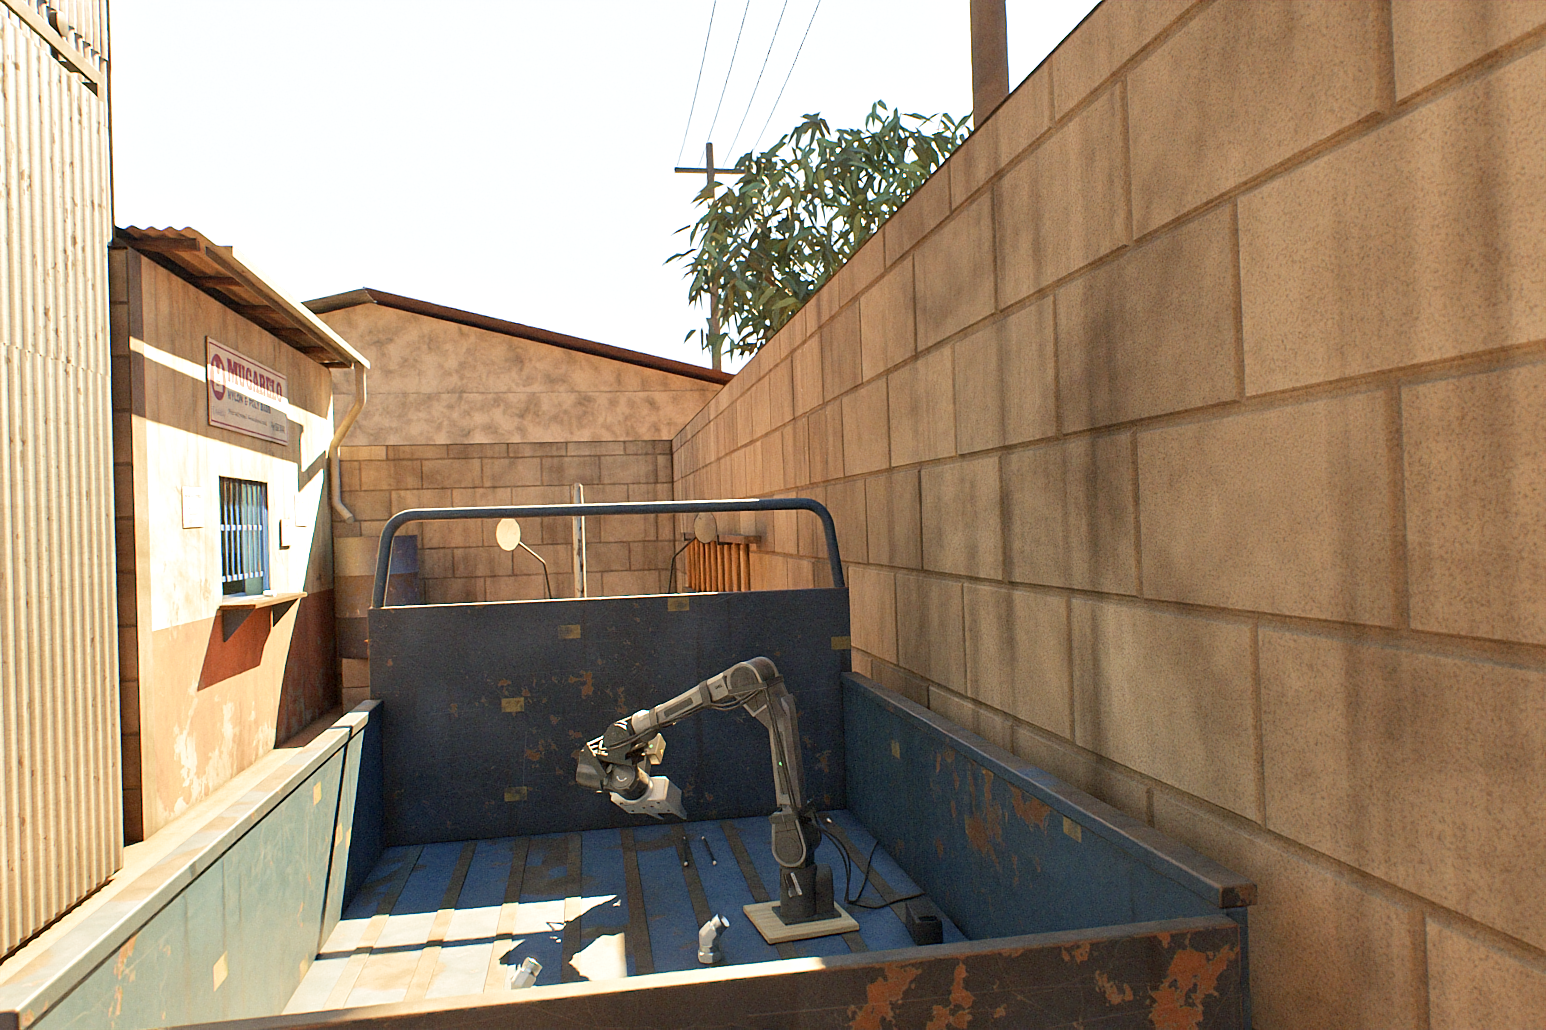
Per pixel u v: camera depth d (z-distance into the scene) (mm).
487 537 8449
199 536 5423
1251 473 1166
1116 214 1438
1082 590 1577
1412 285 932
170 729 4970
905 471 2429
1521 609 833
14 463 3436
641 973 1613
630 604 2417
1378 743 989
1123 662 1458
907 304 2364
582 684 2395
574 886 2015
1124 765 1467
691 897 1935
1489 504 860
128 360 4658
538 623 2380
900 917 1805
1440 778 918
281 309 6120
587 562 8584
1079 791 1362
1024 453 1762
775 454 4043
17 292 3508
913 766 1965
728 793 2449
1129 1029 951
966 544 2043
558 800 2382
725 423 5436
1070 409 1593
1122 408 1439
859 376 2795
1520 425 829
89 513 3953
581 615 2397
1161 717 1366
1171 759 1345
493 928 1823
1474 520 875
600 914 1872
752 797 2459
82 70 4055
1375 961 1001
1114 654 1483
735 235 10074
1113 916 1221
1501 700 854
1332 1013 1063
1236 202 1185
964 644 2082
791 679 2479
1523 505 829
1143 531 1395
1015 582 1823
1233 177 1180
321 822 1776
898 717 2051
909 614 2423
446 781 2340
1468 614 883
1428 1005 945
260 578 6606
